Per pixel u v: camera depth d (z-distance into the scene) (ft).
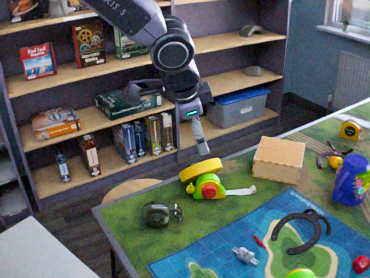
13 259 2.302
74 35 6.454
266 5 9.187
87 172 7.756
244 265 2.337
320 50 10.143
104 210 2.902
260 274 2.258
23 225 2.625
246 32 8.796
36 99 7.219
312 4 9.809
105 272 5.780
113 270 4.718
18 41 6.473
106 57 7.449
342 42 9.334
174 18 1.423
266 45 9.719
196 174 2.889
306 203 2.873
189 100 1.634
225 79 9.317
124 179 8.172
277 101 10.047
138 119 8.038
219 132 9.223
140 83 8.415
